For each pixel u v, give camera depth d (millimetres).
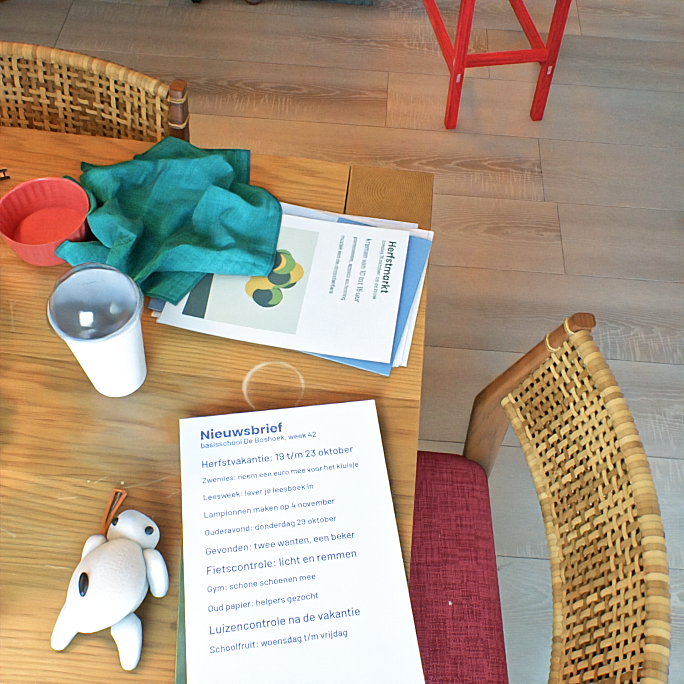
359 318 967
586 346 925
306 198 1085
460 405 1785
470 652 1054
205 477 836
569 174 2198
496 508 1653
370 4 2586
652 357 1874
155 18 2514
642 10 2629
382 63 2432
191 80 2358
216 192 1019
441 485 1182
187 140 1192
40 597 781
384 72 2409
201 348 946
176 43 2450
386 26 2533
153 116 1181
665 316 1941
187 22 2509
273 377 927
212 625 755
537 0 2639
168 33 2475
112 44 2436
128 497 841
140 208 1048
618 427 872
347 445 863
